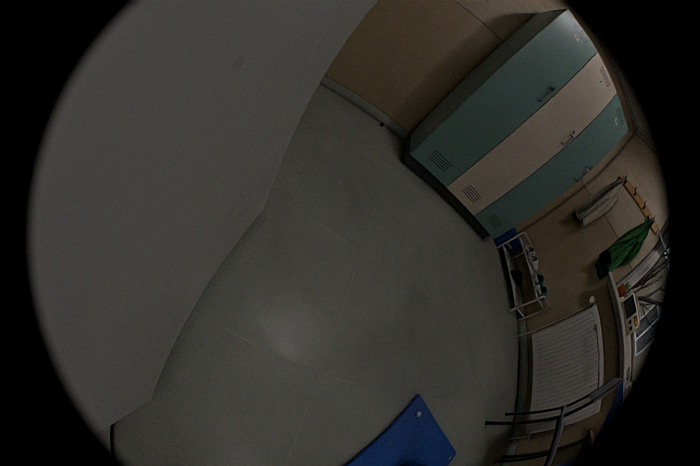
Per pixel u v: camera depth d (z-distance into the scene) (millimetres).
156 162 80
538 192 926
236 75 96
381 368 498
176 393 218
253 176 280
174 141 86
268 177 361
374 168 987
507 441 528
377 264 682
